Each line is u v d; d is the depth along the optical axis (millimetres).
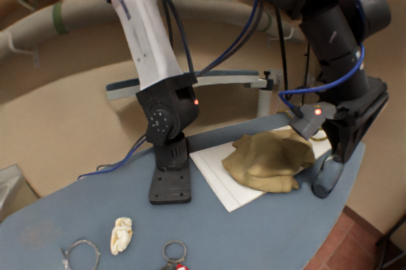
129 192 234
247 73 475
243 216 189
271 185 215
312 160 253
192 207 209
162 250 146
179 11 314
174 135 214
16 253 67
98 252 130
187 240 162
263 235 159
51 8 137
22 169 300
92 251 130
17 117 244
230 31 500
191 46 467
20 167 293
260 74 672
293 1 95
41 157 344
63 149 389
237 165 282
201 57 504
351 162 256
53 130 346
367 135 654
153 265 129
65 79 311
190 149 355
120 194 229
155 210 204
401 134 383
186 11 321
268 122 489
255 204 206
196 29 442
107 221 177
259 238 156
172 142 244
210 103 613
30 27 124
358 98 103
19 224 114
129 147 524
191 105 227
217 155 324
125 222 168
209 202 216
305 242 135
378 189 575
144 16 149
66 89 326
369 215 628
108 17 245
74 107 363
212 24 456
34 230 122
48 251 104
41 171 356
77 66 317
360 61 76
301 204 191
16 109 233
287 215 179
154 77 185
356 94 102
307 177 241
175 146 245
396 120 409
